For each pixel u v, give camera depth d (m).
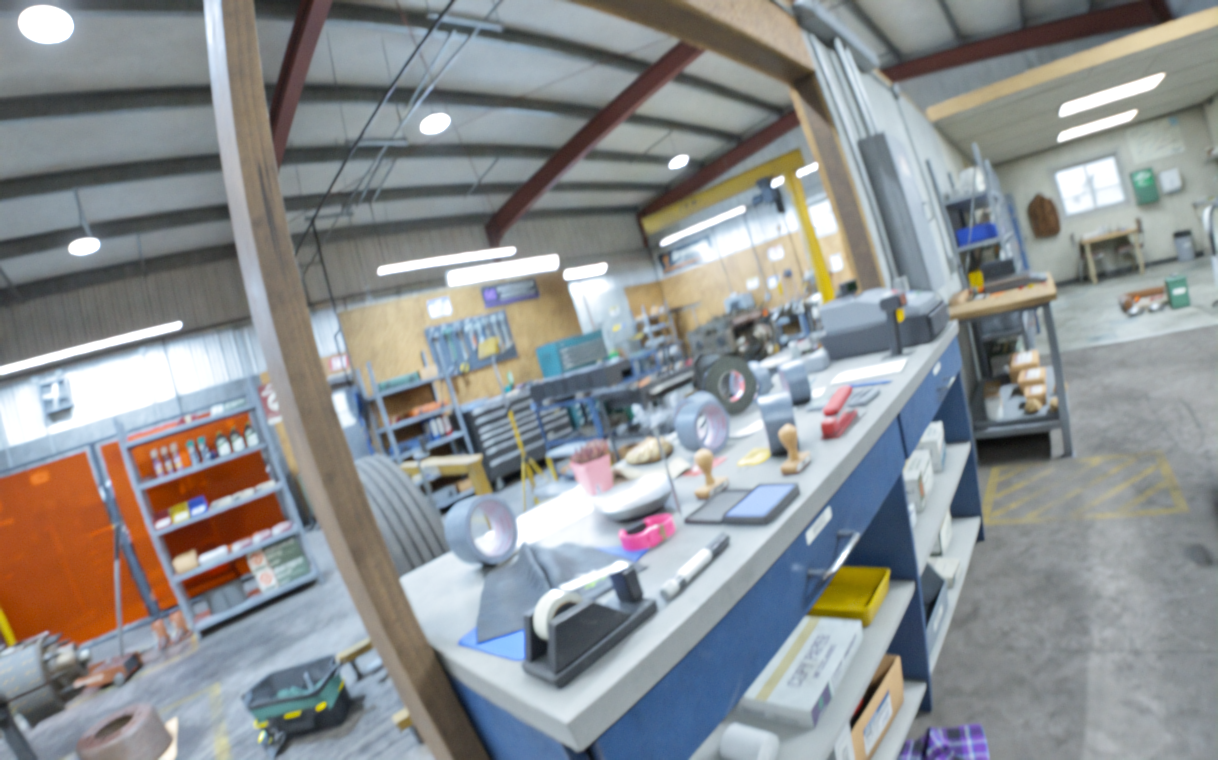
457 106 5.922
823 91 1.924
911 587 1.142
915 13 6.436
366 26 3.977
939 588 1.469
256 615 3.528
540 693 0.440
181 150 4.327
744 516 0.687
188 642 3.177
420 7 4.238
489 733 0.554
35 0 2.011
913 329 1.556
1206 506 1.374
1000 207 3.968
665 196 12.717
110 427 5.237
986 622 1.445
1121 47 2.944
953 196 3.806
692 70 7.455
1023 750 0.940
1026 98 3.913
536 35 5.410
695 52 6.154
